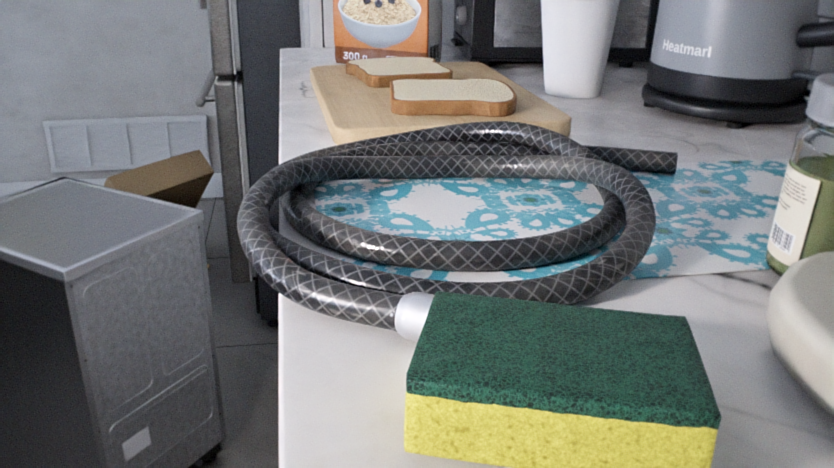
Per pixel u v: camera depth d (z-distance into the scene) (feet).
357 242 1.286
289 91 2.654
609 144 2.052
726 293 1.218
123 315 4.197
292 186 1.478
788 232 1.223
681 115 2.388
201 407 4.956
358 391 0.953
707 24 2.181
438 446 0.804
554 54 2.565
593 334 0.887
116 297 4.126
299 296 1.110
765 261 1.325
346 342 1.065
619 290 1.226
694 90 2.254
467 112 2.119
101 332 4.077
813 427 0.886
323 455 0.836
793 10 2.121
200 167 7.761
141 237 4.188
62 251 4.003
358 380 0.976
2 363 4.431
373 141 1.857
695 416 0.739
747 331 1.102
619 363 0.824
